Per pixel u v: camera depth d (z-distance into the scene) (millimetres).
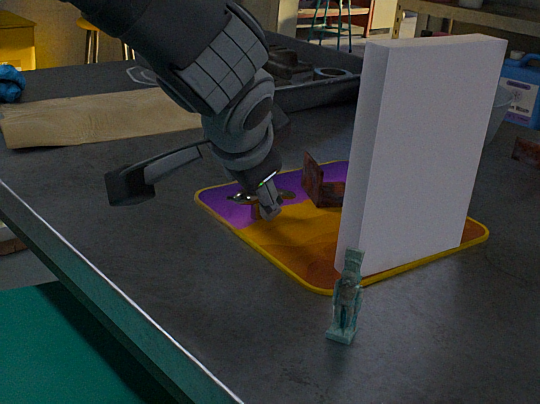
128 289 474
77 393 568
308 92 918
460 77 478
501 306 492
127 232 554
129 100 908
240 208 606
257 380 394
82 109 784
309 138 820
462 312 480
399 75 441
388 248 511
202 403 408
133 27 273
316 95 933
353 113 938
